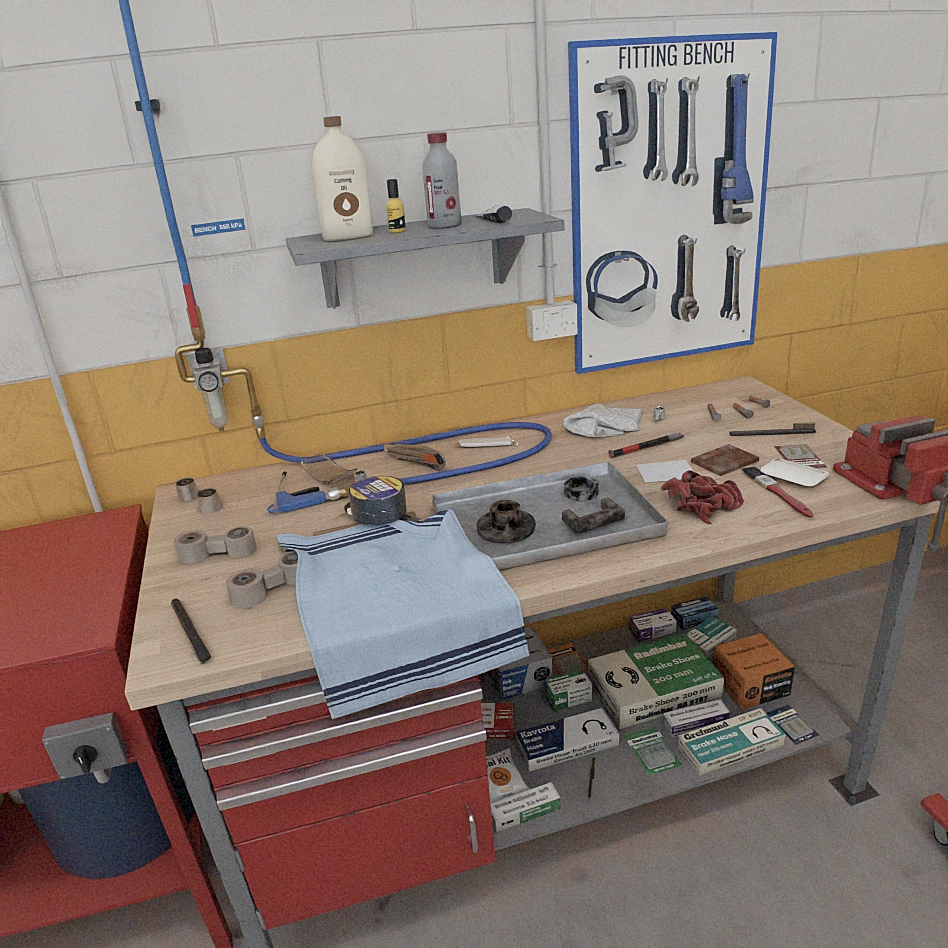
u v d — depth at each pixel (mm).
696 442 1810
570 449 1826
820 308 2143
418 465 1810
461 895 1799
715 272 1980
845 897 1710
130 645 1416
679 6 1687
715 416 1901
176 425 1774
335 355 1811
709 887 1766
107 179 1520
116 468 1776
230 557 1507
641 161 1799
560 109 1714
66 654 1281
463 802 1539
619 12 1658
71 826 1571
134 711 1371
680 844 1875
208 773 1344
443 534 1480
